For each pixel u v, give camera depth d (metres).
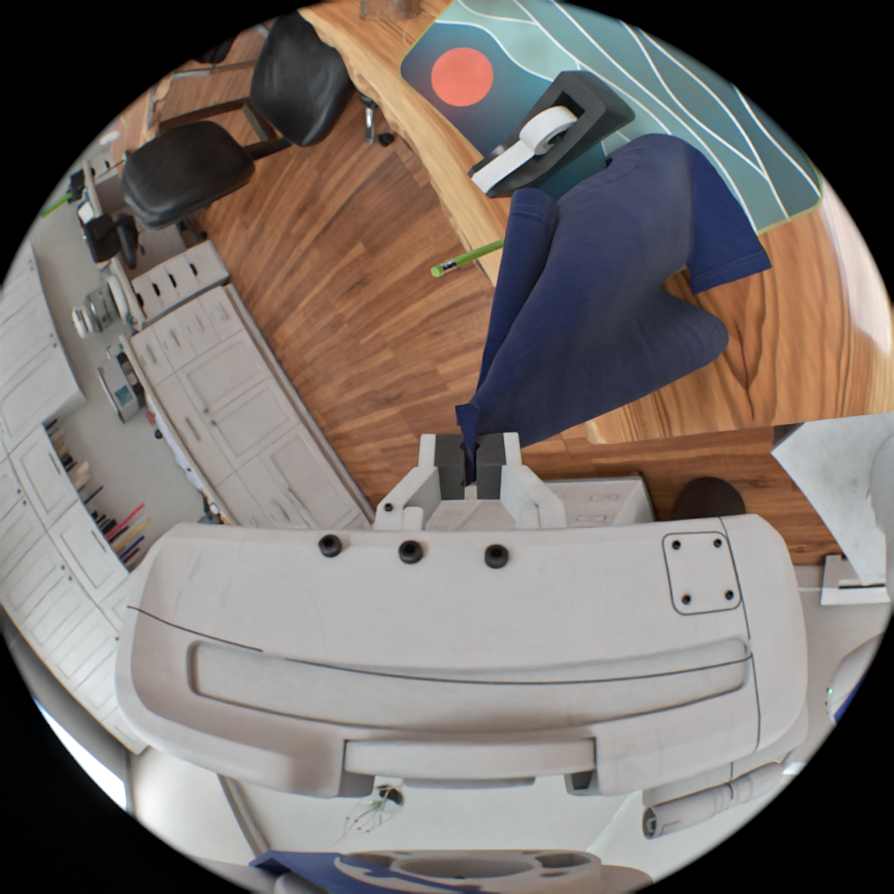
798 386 0.296
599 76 0.234
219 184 0.801
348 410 2.564
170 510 2.763
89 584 1.995
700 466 1.249
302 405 2.940
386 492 2.892
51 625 1.734
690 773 0.063
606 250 0.176
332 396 2.594
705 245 0.283
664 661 0.085
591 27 0.193
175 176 0.751
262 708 0.082
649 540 0.106
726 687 0.076
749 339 0.313
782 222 0.220
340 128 1.281
